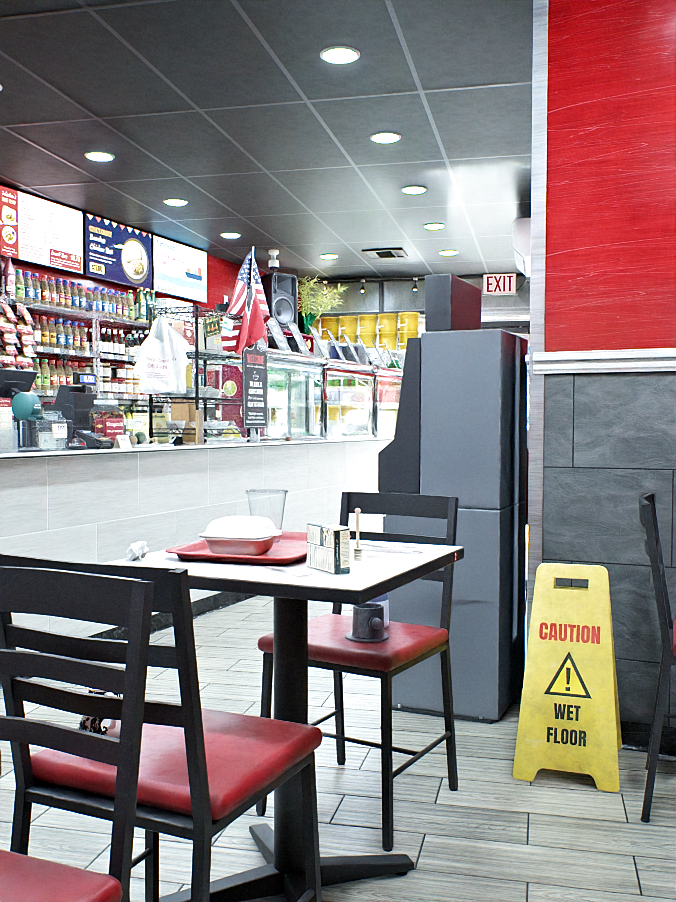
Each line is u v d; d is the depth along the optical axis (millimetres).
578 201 2840
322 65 4192
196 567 1770
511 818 2334
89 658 1322
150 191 6479
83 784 1433
